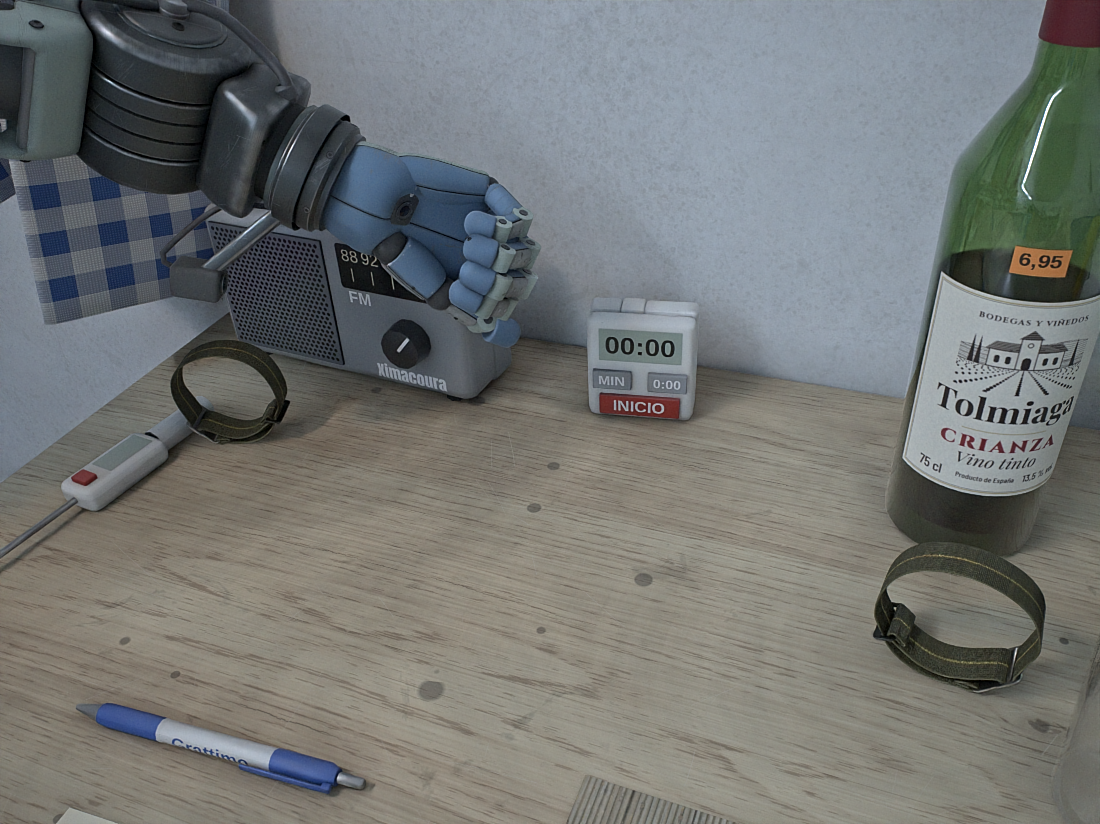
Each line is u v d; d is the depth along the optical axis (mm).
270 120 452
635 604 469
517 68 584
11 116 443
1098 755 388
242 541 522
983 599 461
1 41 405
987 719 405
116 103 447
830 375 619
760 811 375
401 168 480
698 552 497
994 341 412
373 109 638
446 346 595
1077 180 371
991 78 490
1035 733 398
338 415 619
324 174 464
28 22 412
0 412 1015
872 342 596
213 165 473
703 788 385
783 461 557
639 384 583
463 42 588
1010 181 381
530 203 633
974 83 494
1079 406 569
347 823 379
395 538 518
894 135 523
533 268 660
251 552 514
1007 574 389
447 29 587
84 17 436
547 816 378
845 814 372
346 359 643
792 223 573
